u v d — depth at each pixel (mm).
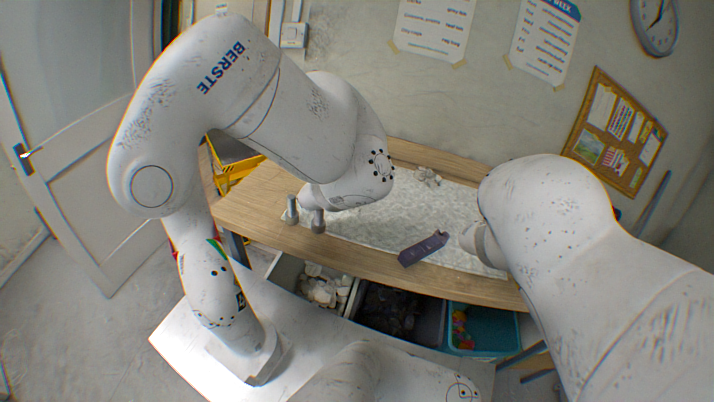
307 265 1114
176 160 119
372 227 515
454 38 534
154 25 671
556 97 527
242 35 108
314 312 500
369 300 976
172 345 338
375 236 495
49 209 384
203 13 1842
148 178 105
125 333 697
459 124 685
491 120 645
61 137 397
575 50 414
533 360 721
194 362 330
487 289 422
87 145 561
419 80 639
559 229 86
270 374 361
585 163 592
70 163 481
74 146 484
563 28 390
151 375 607
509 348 674
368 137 295
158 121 100
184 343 354
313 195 336
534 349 579
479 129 674
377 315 968
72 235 534
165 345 330
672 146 357
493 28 481
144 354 672
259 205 518
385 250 469
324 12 567
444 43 551
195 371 315
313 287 1080
